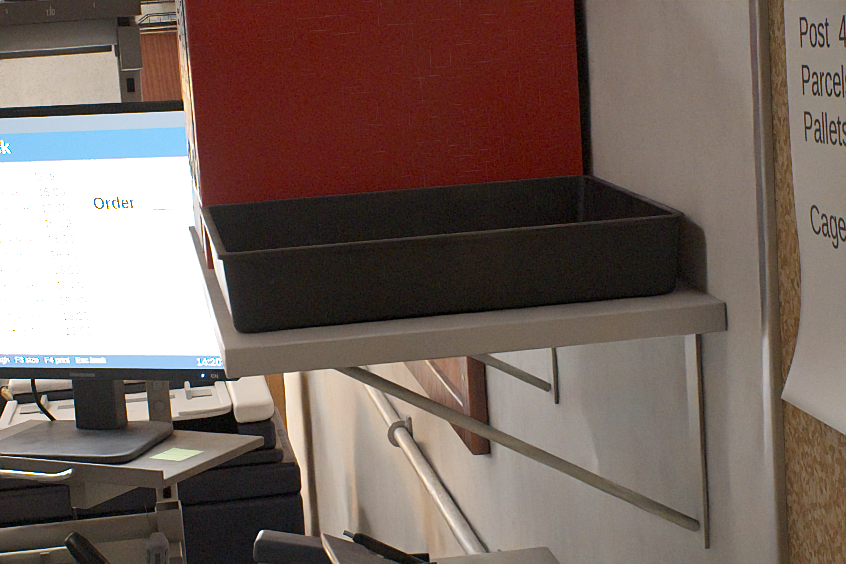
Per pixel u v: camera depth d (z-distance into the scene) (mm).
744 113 1109
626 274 1201
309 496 4636
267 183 1437
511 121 1462
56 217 2547
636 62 1332
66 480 2553
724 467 1211
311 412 4355
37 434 2644
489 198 1430
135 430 2629
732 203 1146
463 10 1443
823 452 992
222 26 1414
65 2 2285
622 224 1190
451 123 1454
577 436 1625
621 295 1204
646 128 1322
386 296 1181
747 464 1163
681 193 1251
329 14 1427
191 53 1414
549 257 1191
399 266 1177
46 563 2758
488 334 1155
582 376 1586
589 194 1422
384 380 1219
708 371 1227
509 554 1774
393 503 2962
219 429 3367
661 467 1362
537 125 1465
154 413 2765
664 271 1204
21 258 2587
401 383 2740
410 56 1441
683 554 1325
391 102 1444
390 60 1439
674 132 1255
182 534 2699
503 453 1981
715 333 1204
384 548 1633
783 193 1018
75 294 2579
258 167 1434
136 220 2510
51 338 2616
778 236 1032
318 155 1440
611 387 1490
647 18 1295
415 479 2682
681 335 1281
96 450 2531
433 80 1447
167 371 2577
